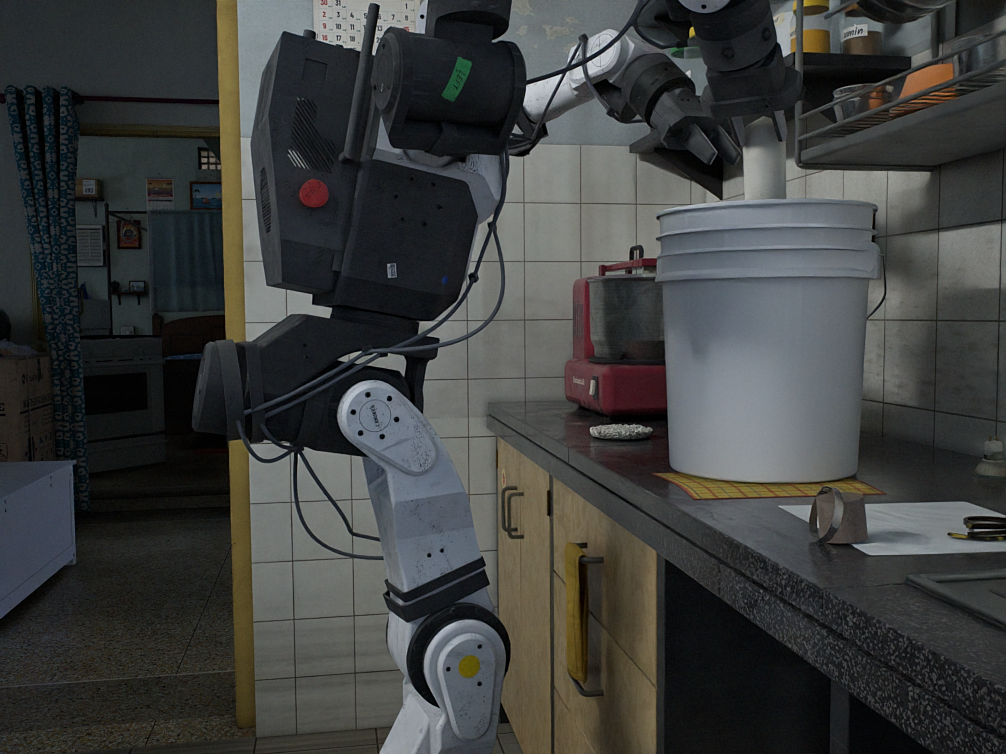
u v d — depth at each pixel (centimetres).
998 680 58.7
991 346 144.4
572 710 170.7
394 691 246.7
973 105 110.8
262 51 231.5
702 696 123.7
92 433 639.6
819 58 159.9
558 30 243.8
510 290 245.2
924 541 93.7
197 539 456.4
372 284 116.1
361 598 243.7
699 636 123.1
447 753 124.6
